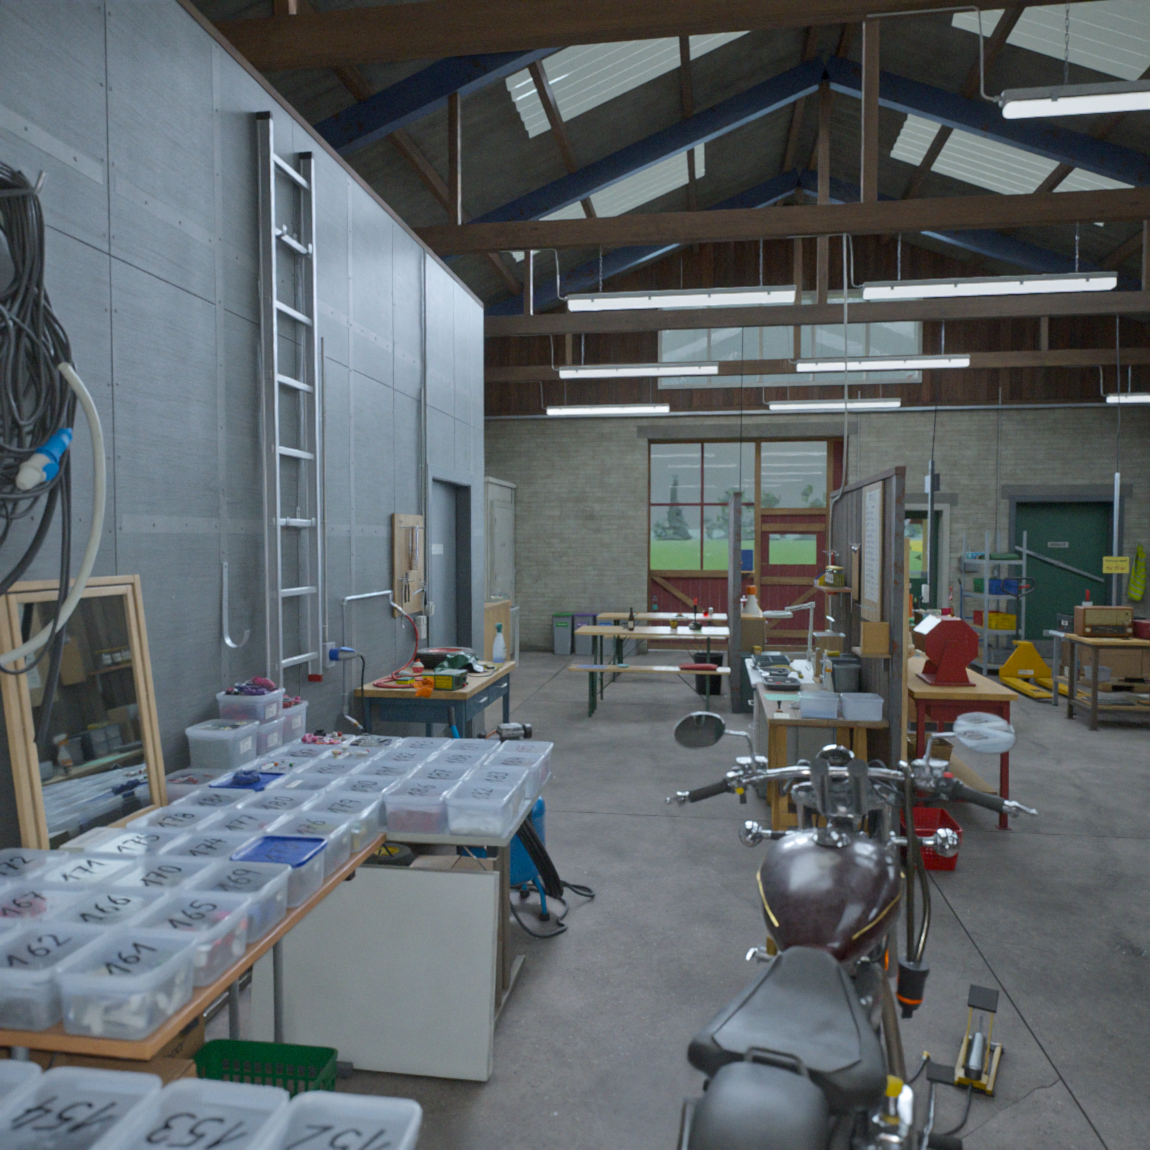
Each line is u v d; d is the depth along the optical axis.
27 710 2.373
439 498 6.491
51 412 2.363
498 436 13.306
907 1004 2.221
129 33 2.863
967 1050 2.917
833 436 12.703
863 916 1.971
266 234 3.672
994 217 5.861
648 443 13.218
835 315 8.529
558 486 13.198
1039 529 12.446
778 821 4.988
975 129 8.280
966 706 5.202
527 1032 3.024
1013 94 3.430
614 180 8.811
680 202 11.051
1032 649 10.211
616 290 12.975
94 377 2.712
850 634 5.755
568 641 12.909
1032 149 8.239
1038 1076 2.776
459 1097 2.672
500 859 3.098
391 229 5.196
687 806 5.586
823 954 1.881
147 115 2.956
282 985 2.794
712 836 5.021
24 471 2.177
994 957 3.567
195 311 3.238
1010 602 12.289
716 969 3.467
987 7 3.487
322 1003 2.840
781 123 9.968
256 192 3.663
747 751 7.037
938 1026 3.061
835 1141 1.472
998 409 12.227
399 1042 2.787
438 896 2.831
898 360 8.463
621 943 3.691
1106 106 3.395
